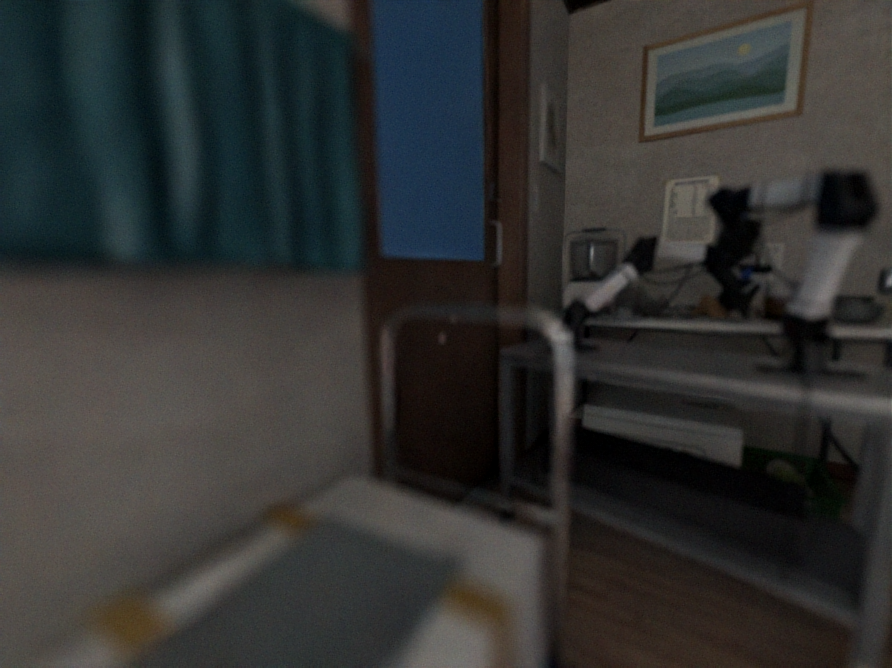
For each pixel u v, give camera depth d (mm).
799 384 874
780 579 895
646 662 923
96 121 419
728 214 1124
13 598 439
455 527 630
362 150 830
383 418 942
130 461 524
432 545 589
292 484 746
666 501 1103
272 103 589
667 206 1896
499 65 1579
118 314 503
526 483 1338
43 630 462
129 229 445
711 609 1064
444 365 1401
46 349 449
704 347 1896
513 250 1652
